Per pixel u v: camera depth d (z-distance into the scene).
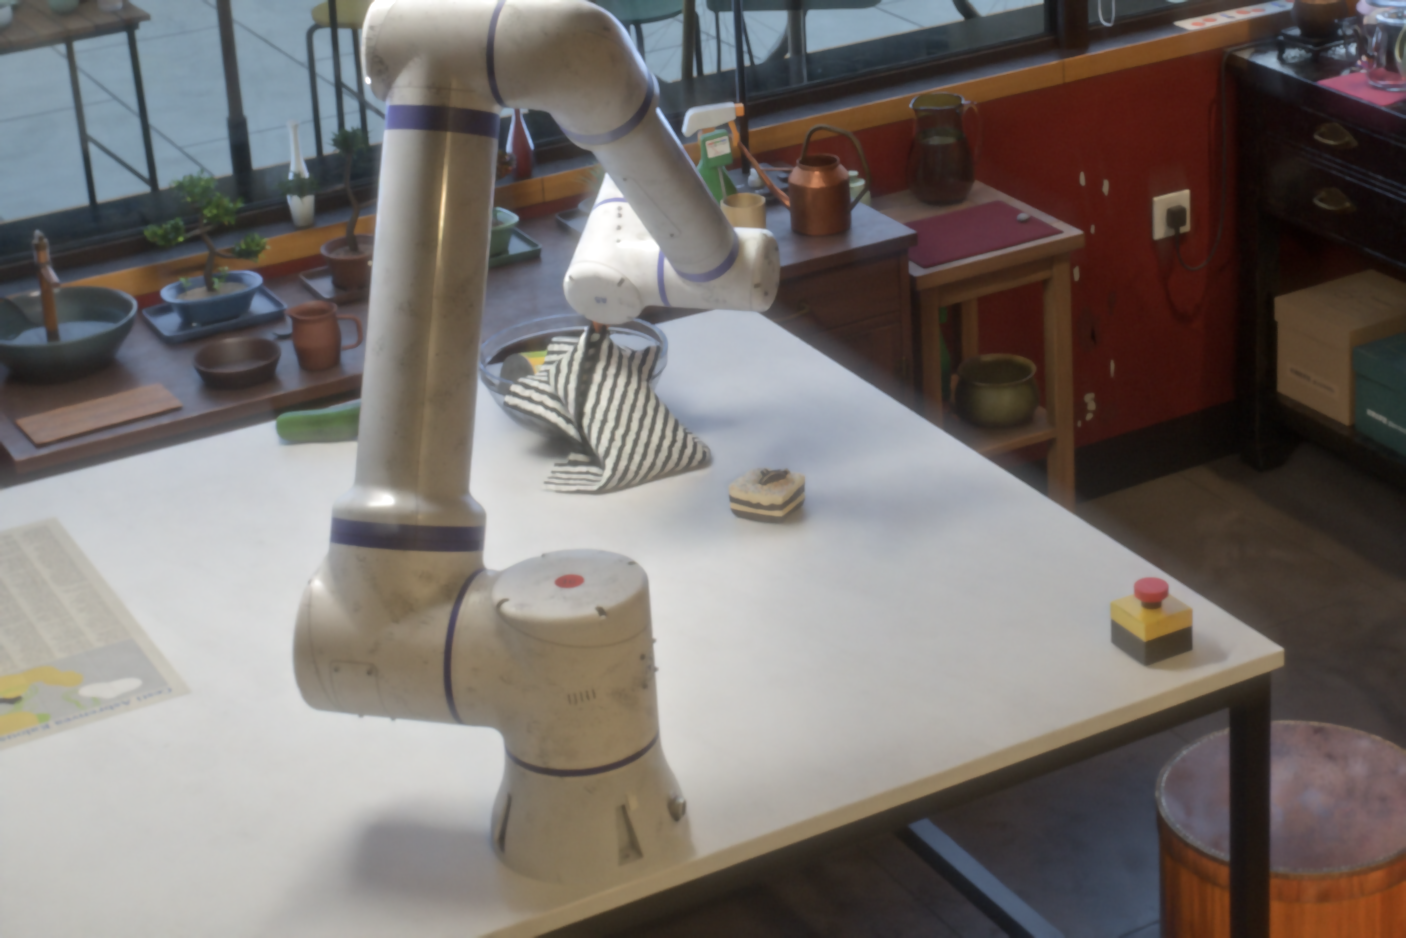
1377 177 5.097
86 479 3.756
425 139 2.882
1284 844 3.878
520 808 2.827
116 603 3.416
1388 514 5.389
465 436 2.887
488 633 2.788
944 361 5.008
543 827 2.810
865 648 3.244
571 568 2.844
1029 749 3.043
